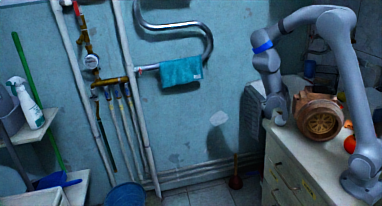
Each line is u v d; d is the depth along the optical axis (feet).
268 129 3.065
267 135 3.285
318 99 2.563
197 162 5.749
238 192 5.672
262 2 4.411
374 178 1.919
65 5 3.762
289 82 5.043
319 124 2.616
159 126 5.099
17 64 3.981
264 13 4.511
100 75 4.373
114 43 4.183
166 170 5.582
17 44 3.767
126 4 3.953
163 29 3.975
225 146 5.715
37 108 3.339
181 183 5.940
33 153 4.674
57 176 4.395
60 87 4.309
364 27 3.541
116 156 5.201
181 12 4.195
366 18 3.476
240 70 4.927
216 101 5.126
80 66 4.226
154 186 5.446
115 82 4.254
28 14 3.700
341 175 2.181
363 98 1.820
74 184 4.245
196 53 4.577
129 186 5.115
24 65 3.900
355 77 1.803
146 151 4.966
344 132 2.789
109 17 3.983
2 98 3.472
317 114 2.467
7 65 3.952
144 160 5.141
